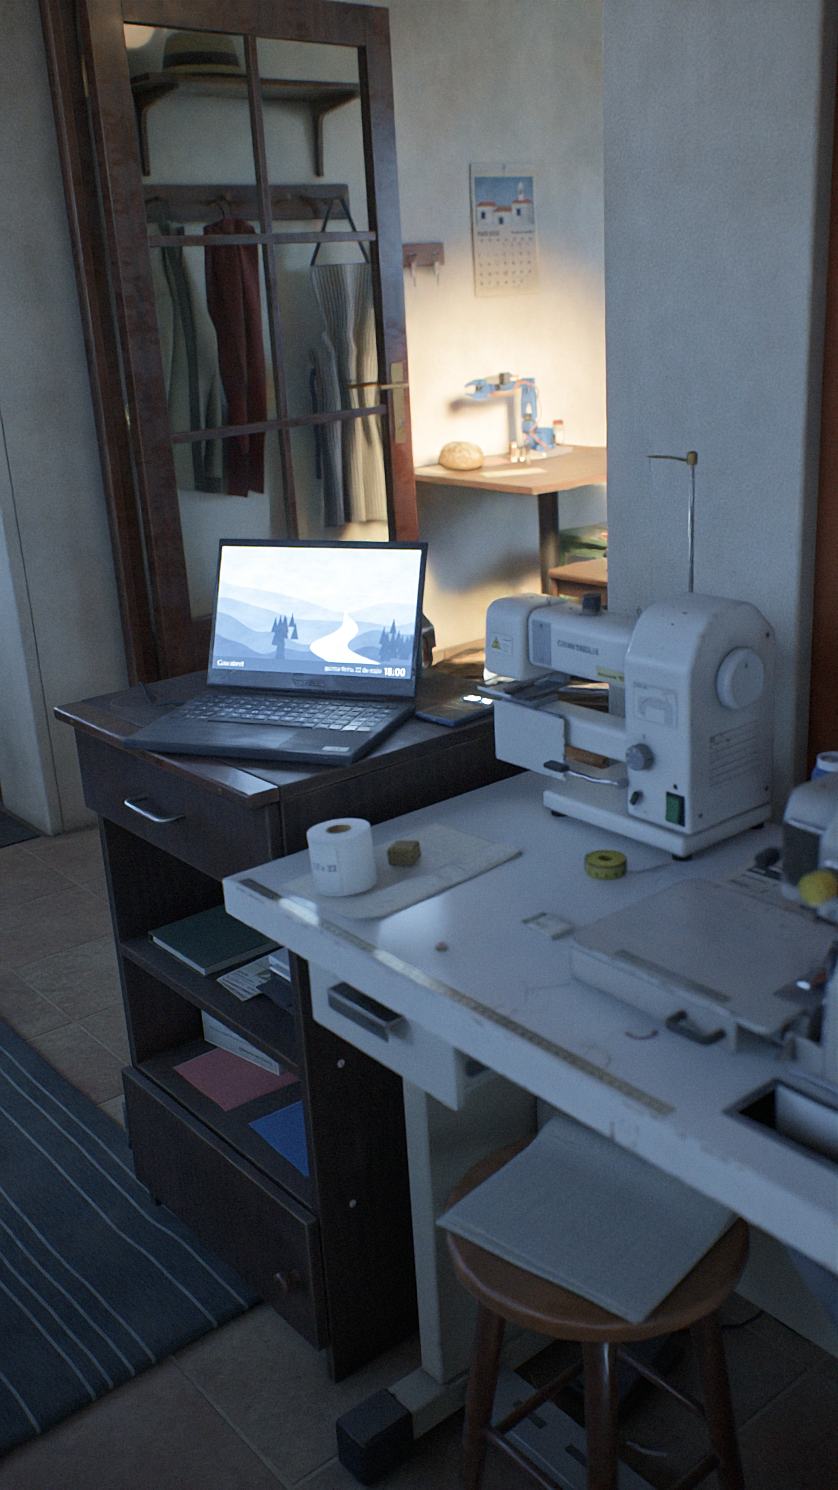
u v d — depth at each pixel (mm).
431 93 4458
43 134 3267
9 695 3658
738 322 1584
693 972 1139
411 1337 1882
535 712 1601
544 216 4872
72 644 3595
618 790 1582
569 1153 1484
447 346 4722
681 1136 1005
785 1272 1437
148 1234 2103
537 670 1604
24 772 3713
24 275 3309
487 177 4668
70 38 3220
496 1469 1671
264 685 1832
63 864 3500
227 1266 2021
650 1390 1763
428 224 4561
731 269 1574
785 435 1572
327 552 1812
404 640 1767
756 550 1643
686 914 1240
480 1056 1180
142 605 3656
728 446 1637
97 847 3595
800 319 1520
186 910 2077
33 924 3175
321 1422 1752
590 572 4348
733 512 1656
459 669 3443
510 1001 1198
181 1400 1799
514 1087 1676
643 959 1163
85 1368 1848
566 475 4344
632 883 1413
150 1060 2089
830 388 1547
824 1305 999
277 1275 1756
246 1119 1929
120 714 1832
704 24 1525
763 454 1602
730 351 1602
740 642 1424
